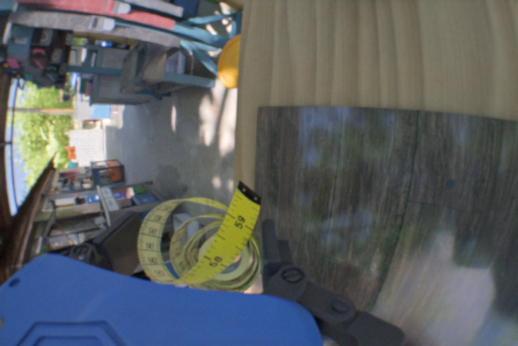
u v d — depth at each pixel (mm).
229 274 102
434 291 91
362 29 121
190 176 1829
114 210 1540
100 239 70
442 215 94
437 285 90
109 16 643
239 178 206
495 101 72
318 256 150
